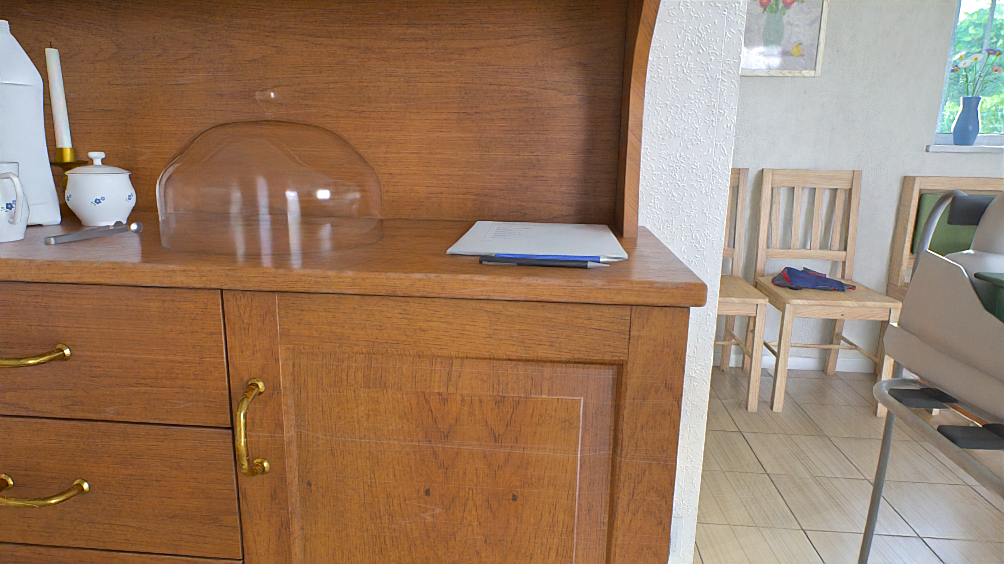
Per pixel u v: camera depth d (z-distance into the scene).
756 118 2.787
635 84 0.917
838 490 1.952
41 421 0.749
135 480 0.756
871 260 2.879
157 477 0.753
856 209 2.751
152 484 0.756
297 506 0.752
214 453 0.739
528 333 0.676
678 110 1.038
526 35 1.017
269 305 0.693
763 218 2.787
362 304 0.684
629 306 0.660
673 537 1.197
